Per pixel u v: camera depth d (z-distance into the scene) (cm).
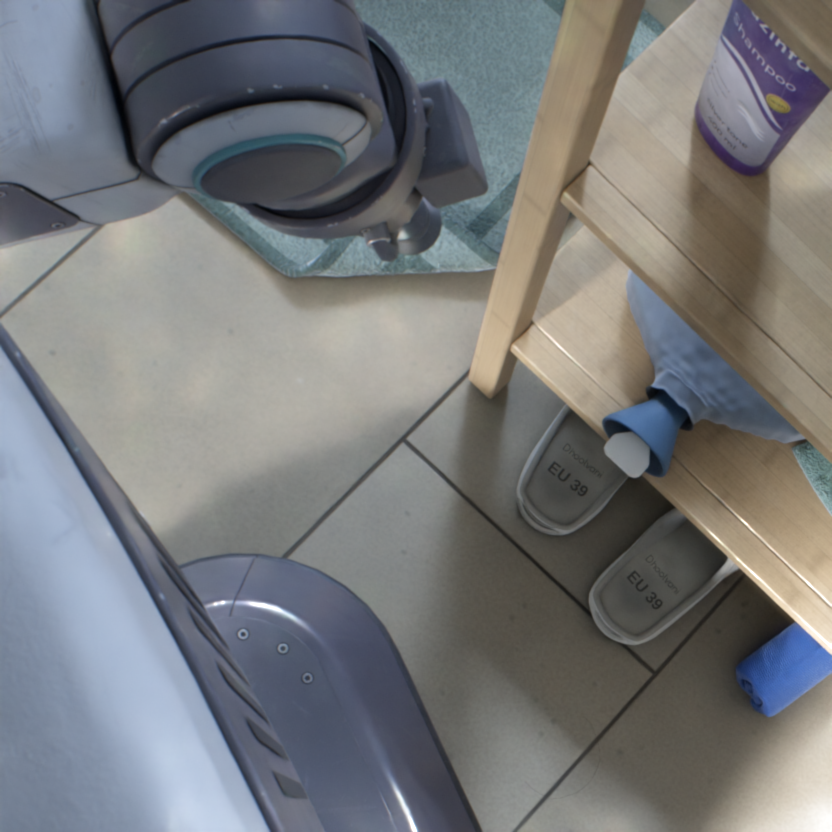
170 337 130.9
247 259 133.2
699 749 138.1
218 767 13.2
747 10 79.0
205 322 131.8
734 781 138.6
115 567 13.1
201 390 131.1
